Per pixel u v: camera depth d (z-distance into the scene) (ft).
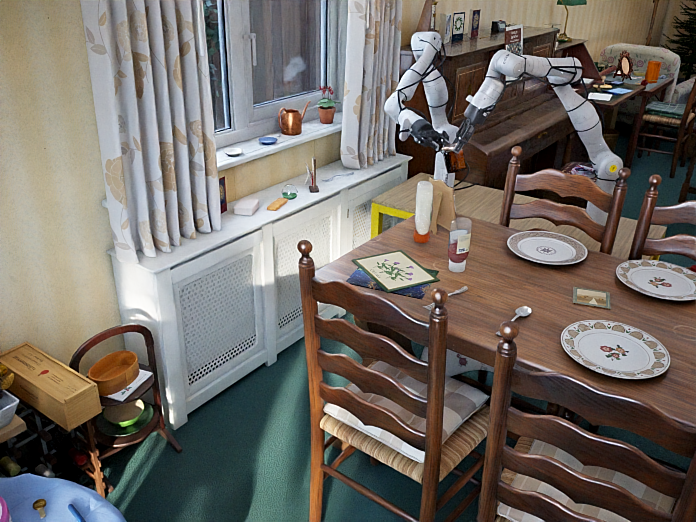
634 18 22.751
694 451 3.821
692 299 6.248
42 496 4.442
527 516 4.944
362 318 5.055
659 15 25.497
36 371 6.492
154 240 7.593
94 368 7.230
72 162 6.891
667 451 8.006
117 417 7.573
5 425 6.071
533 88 13.676
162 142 7.192
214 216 8.017
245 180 9.115
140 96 6.839
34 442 6.937
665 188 16.636
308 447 7.944
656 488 4.054
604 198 7.331
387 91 10.431
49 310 7.167
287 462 7.711
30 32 6.161
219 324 8.441
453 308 6.153
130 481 7.395
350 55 9.536
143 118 6.932
